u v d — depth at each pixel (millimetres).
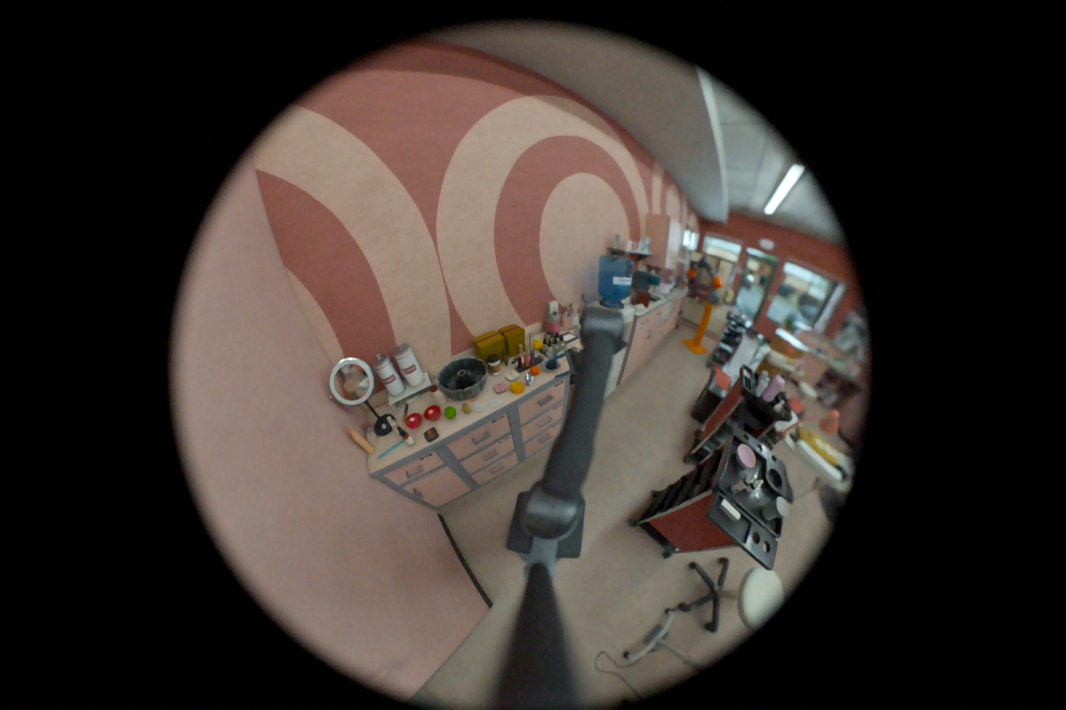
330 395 535
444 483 945
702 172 860
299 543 126
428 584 392
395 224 554
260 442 155
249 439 129
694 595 357
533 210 862
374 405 883
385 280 663
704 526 413
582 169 812
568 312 1437
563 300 1367
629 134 717
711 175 823
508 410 893
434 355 1008
